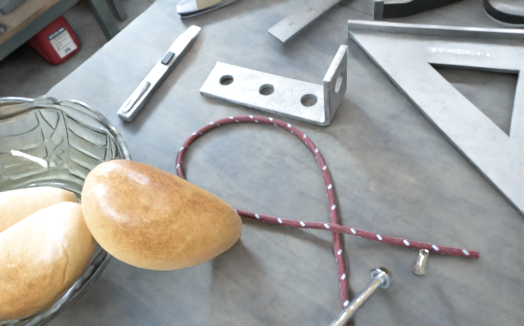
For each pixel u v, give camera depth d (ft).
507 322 1.032
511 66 1.339
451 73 1.409
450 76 1.403
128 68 1.662
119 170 0.973
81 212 1.004
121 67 1.671
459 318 1.050
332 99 1.297
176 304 1.172
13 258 1.004
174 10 1.789
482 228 1.147
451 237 1.146
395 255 1.145
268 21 1.670
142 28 1.764
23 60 6.541
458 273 1.100
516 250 1.108
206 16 1.741
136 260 1.012
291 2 1.701
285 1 1.709
